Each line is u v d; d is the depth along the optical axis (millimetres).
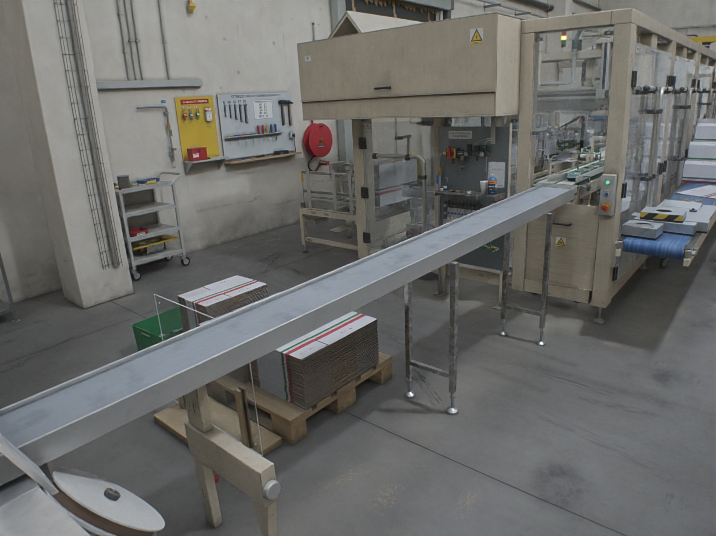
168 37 5245
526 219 2854
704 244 5221
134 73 5029
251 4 5943
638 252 3011
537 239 3661
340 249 5705
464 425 2519
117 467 2320
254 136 6286
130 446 2470
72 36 3833
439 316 3813
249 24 5972
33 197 4528
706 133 4950
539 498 2018
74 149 4026
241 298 3142
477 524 1912
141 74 5078
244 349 1635
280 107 6518
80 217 4154
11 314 4262
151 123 5274
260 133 6348
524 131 3498
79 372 3223
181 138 5555
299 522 1969
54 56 3787
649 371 2892
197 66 5560
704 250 5024
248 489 1637
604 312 3720
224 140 5967
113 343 3623
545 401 2675
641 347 3174
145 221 5411
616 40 2969
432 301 4104
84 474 1404
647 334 3340
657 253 2935
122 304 4375
